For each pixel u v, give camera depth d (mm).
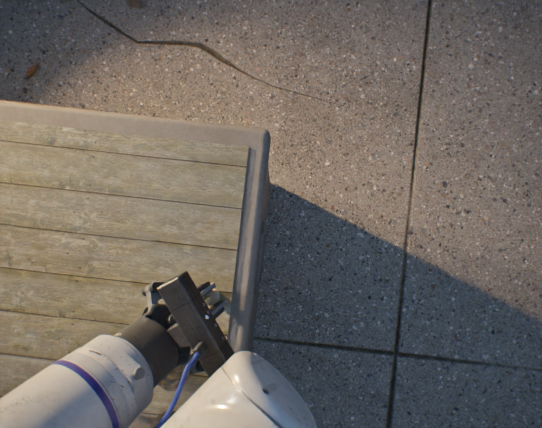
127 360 414
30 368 613
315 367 1150
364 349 1162
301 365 1150
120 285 616
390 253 1158
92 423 365
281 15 1184
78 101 1182
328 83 1176
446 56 1176
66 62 1186
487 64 1174
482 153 1165
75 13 1190
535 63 1172
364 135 1170
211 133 624
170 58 1183
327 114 1173
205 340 448
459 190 1162
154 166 621
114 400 388
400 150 1168
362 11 1182
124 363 410
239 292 616
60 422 347
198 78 1180
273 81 1178
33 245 619
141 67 1183
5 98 1184
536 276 1152
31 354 614
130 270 616
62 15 1190
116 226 619
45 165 623
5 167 623
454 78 1173
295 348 1152
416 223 1160
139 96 1180
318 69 1178
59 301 616
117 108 1180
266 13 1185
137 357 424
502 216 1159
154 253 617
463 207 1161
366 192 1165
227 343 467
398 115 1171
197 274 615
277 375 372
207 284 586
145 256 617
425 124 1170
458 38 1177
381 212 1162
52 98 1183
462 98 1171
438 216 1160
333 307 1155
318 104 1175
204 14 1187
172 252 617
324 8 1184
